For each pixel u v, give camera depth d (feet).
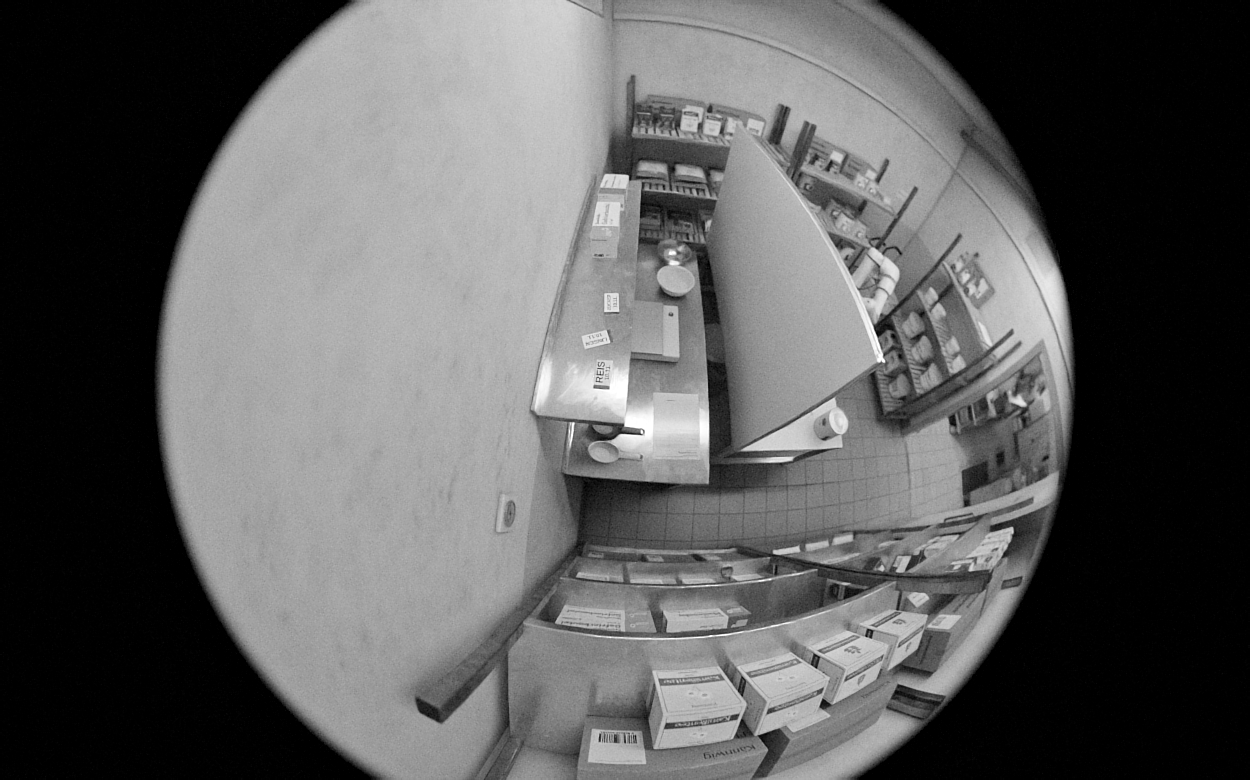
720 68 3.429
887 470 6.215
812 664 1.044
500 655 1.006
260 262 0.207
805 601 2.456
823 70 2.398
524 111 1.221
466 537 1.238
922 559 1.843
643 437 3.968
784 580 2.627
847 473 6.323
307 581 0.285
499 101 0.931
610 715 1.093
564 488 3.965
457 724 0.574
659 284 5.089
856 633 1.172
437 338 1.003
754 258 3.785
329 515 0.445
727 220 4.845
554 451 3.244
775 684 0.886
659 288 5.048
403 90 0.382
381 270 0.635
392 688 0.369
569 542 4.597
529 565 2.302
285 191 0.203
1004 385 3.513
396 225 0.645
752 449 4.431
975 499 4.200
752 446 4.451
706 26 2.373
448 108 0.633
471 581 1.223
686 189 5.732
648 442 3.939
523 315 1.954
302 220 0.294
